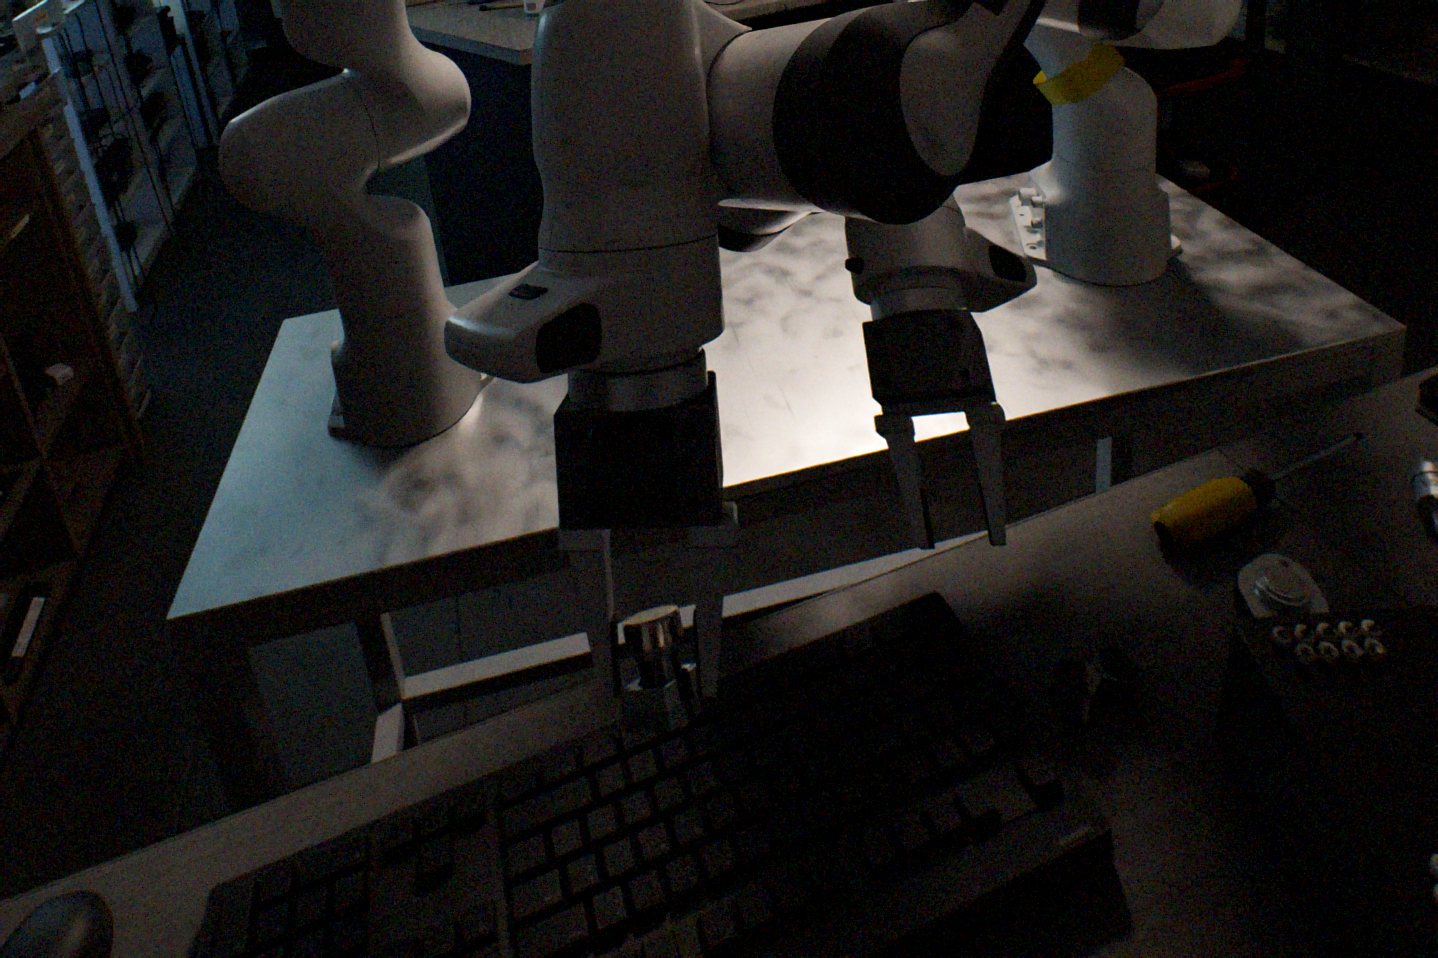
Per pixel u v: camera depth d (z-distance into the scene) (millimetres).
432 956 424
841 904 427
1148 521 630
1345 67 3262
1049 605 580
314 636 1669
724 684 534
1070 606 577
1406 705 407
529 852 461
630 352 381
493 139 2302
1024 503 1763
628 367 397
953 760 475
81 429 2079
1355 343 917
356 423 944
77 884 493
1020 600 585
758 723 509
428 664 1590
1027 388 903
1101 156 1019
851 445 859
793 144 399
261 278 2938
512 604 1684
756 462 852
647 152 399
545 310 370
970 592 595
